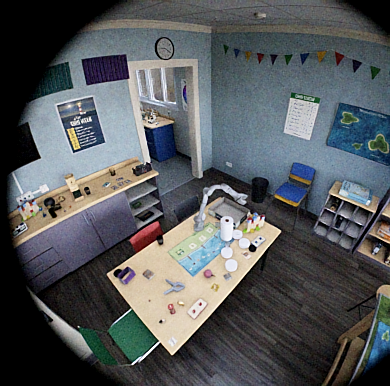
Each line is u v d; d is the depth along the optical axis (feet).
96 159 8.083
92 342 3.882
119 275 5.102
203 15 6.411
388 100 6.529
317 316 6.829
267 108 9.873
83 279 7.439
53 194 7.097
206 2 4.596
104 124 7.751
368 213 8.682
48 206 5.942
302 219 11.051
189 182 13.538
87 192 7.128
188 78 10.310
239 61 9.576
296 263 8.710
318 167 9.596
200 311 4.620
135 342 4.710
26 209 5.920
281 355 5.792
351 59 6.667
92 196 7.254
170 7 5.034
